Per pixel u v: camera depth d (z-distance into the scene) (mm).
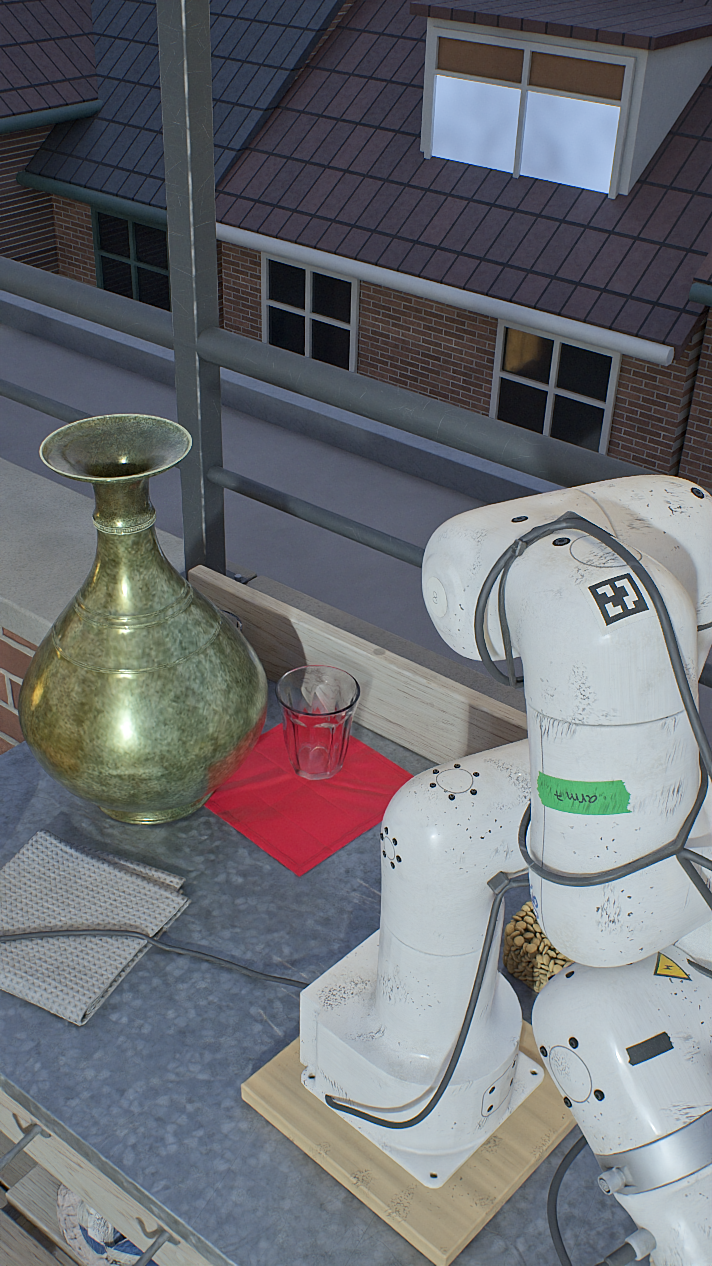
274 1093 918
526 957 1008
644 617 550
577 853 590
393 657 1250
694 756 588
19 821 1171
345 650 1271
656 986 639
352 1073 874
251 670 1135
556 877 593
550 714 577
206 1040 975
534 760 601
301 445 3889
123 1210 978
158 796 1092
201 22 1330
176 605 1081
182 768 1078
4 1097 1034
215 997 1009
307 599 1690
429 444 3708
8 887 1086
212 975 1028
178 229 1441
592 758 571
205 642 1092
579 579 562
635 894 587
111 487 1017
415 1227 836
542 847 607
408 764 1256
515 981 1032
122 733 1060
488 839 763
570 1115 910
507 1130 899
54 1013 986
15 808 1185
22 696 1122
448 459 3638
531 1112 911
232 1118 919
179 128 1376
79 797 1120
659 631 552
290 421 3963
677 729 571
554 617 563
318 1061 900
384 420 1374
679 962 658
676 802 582
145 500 1042
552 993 652
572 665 560
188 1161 889
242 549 3355
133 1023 986
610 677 555
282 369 1435
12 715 1836
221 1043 973
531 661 580
